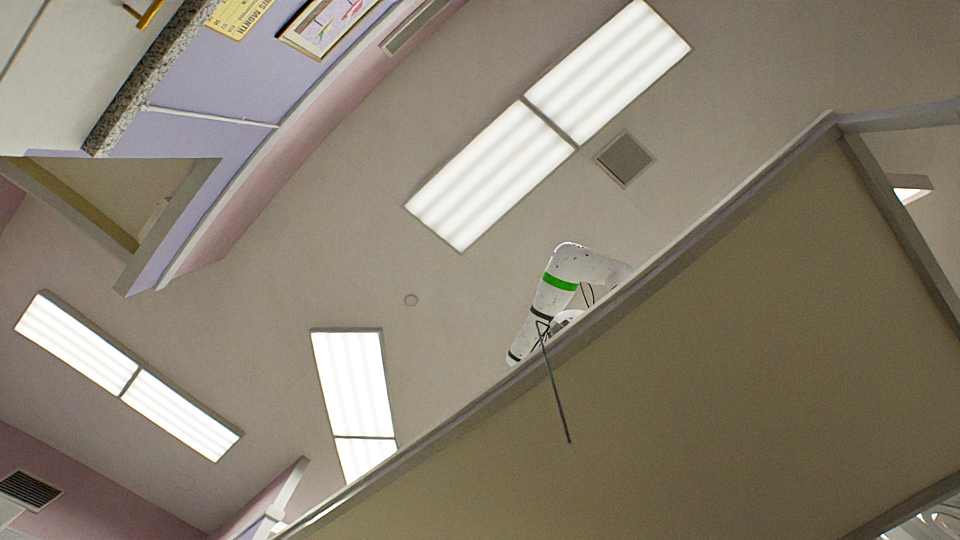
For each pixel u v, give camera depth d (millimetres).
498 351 3537
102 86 588
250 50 1429
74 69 531
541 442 919
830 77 2868
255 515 3339
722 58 2833
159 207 2025
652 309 824
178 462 3919
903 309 842
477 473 945
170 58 632
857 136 689
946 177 3127
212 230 2584
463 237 3151
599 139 3024
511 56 2829
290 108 2121
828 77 2868
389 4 1943
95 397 3656
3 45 448
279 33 1466
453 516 992
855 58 2820
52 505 3522
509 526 1008
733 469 971
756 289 816
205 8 603
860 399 919
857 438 960
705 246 753
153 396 3560
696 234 771
